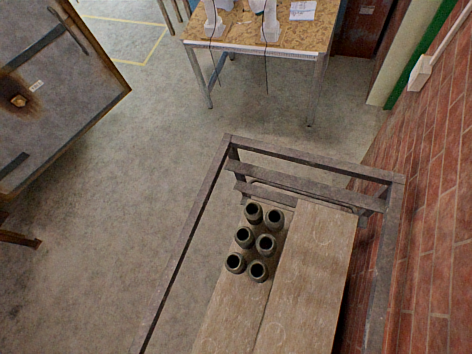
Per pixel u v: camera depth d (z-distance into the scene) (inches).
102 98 93.35
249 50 75.12
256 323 40.69
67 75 80.60
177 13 135.73
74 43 77.38
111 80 92.22
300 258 36.52
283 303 34.56
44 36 70.89
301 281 35.28
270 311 34.43
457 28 30.04
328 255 36.04
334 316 32.95
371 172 27.90
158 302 26.19
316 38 71.37
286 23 75.93
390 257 24.24
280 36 73.29
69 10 71.94
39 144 85.56
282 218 42.15
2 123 74.91
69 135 91.56
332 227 37.49
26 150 83.59
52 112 83.16
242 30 78.01
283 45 72.47
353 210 45.46
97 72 86.98
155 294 26.57
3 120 74.70
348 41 105.19
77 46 78.38
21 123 78.38
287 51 71.42
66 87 82.25
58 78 79.19
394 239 24.81
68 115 87.48
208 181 30.90
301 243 37.33
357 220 37.28
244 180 44.66
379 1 89.24
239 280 43.78
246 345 39.71
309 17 74.53
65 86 81.87
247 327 40.68
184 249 28.20
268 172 35.22
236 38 77.01
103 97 93.44
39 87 76.77
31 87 75.24
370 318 22.60
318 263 35.84
